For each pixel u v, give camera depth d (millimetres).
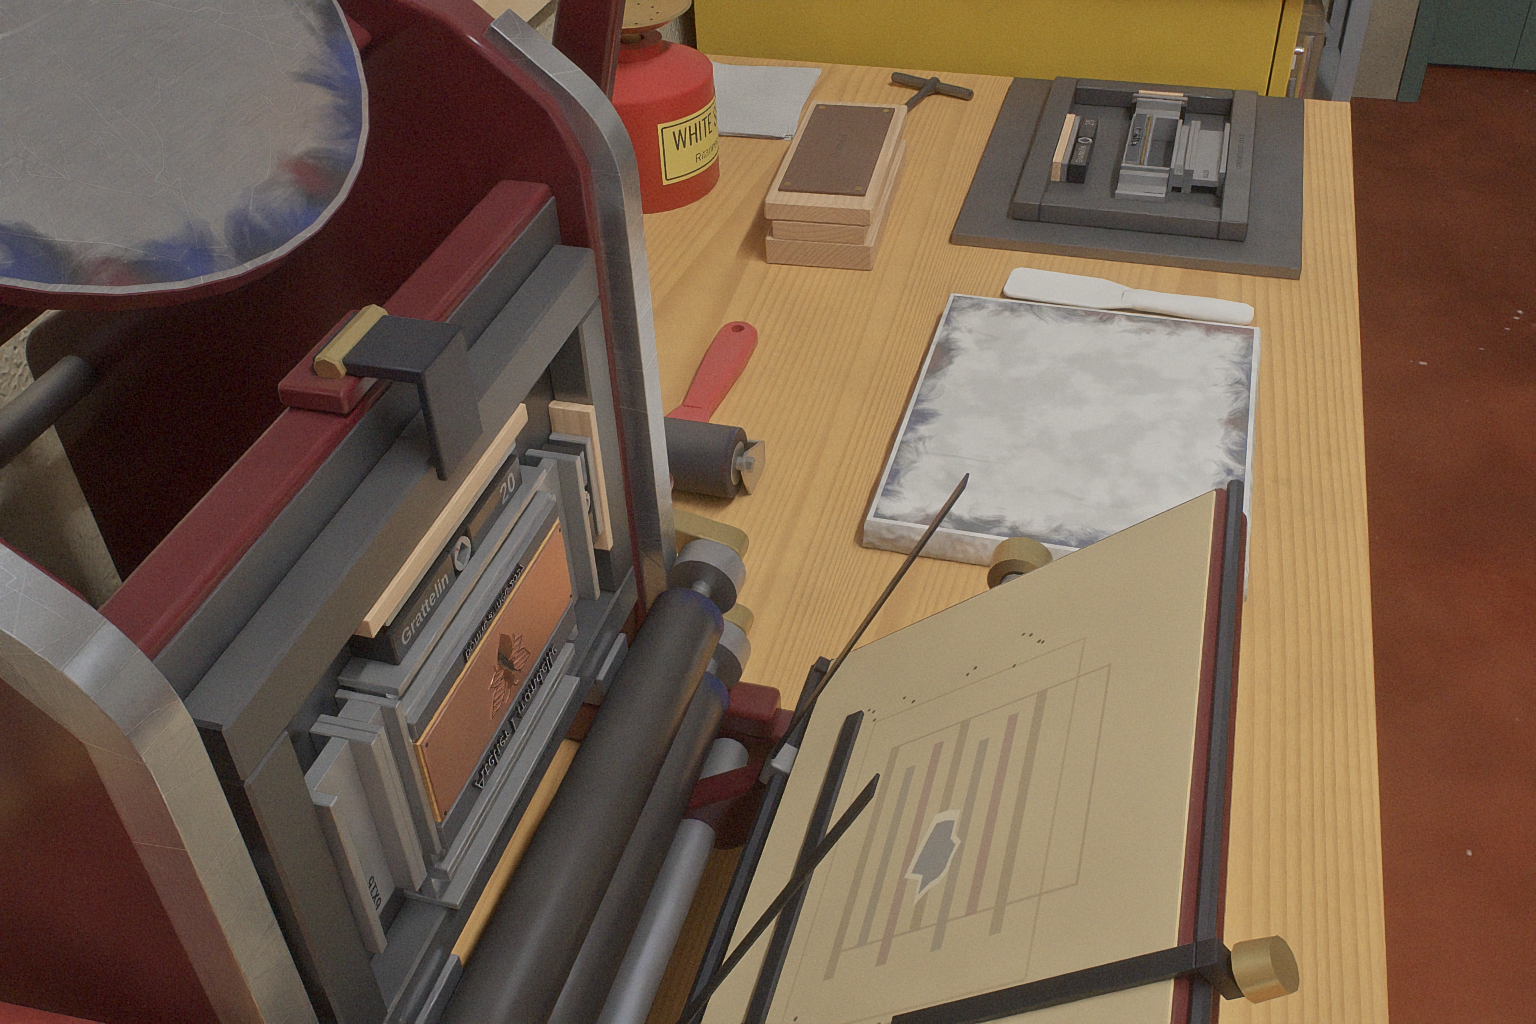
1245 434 865
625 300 553
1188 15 1332
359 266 572
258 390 630
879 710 564
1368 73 3139
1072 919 405
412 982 468
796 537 839
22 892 363
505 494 482
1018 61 1402
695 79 1120
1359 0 2647
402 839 437
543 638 514
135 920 355
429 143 527
